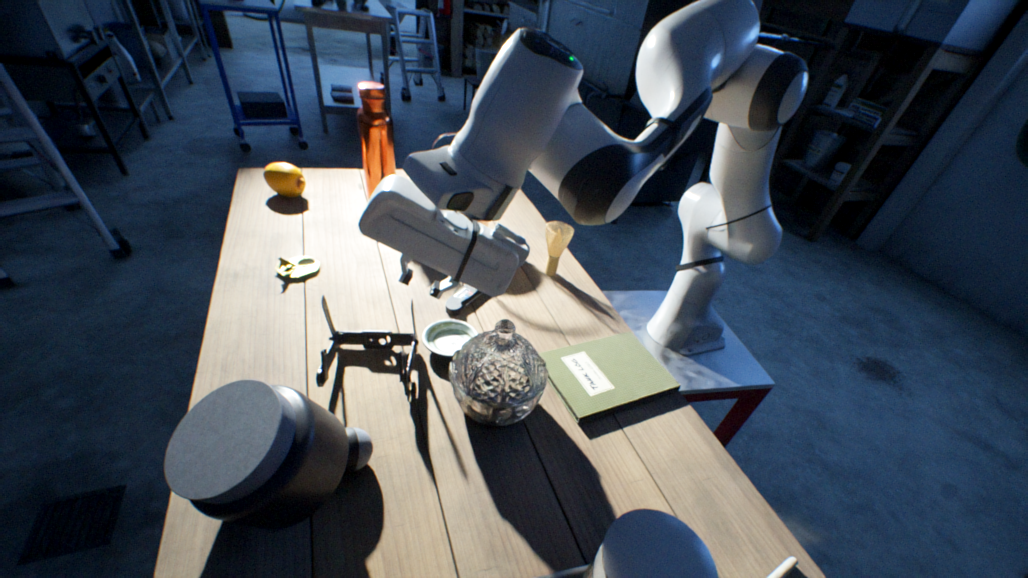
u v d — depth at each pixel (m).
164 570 0.449
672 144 0.521
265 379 0.645
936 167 3.131
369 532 0.507
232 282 0.793
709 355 1.158
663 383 0.746
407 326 0.778
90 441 1.427
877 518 1.675
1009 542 1.687
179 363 1.711
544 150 0.489
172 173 2.798
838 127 3.693
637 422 0.694
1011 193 2.878
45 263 2.010
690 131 0.552
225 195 2.698
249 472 0.403
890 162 3.481
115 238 2.090
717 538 0.568
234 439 0.425
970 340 2.783
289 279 0.824
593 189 0.468
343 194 1.105
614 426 0.681
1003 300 2.990
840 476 1.800
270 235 0.922
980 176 3.004
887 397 2.229
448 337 0.760
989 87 2.811
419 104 4.703
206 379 0.629
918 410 2.190
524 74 0.398
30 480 1.311
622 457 0.640
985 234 3.024
